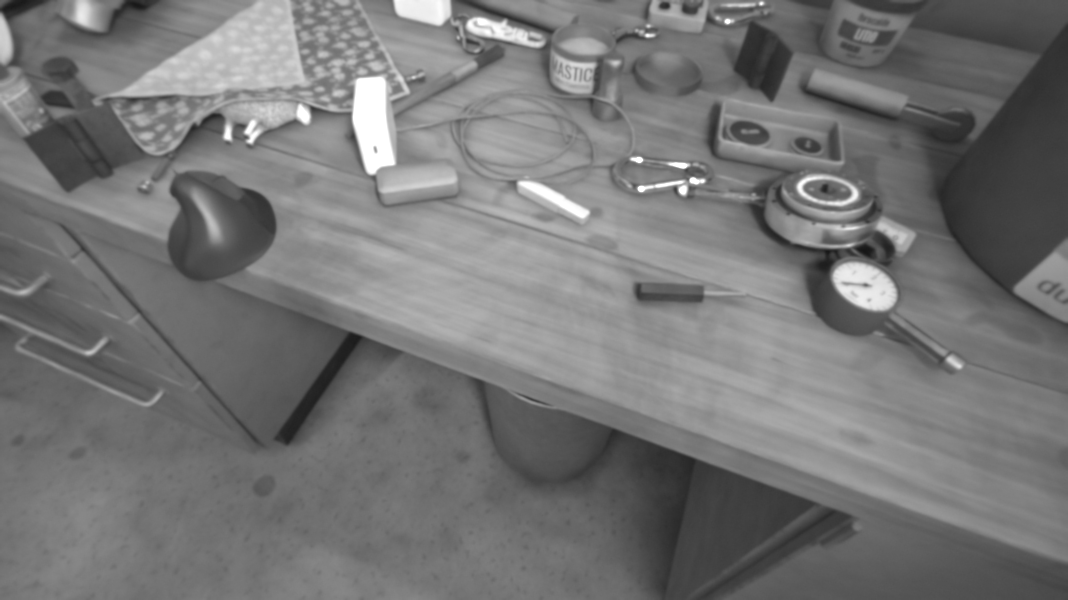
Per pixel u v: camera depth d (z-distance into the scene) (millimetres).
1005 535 353
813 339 438
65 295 804
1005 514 361
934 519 360
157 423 1318
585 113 604
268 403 1142
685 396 404
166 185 516
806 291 466
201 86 602
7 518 1179
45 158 477
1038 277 448
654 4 720
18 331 1131
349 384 1397
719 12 751
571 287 460
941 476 374
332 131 571
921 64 690
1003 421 401
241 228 452
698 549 903
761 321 446
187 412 1105
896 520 379
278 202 507
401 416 1351
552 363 417
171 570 1132
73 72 493
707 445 396
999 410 406
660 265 478
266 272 459
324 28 688
